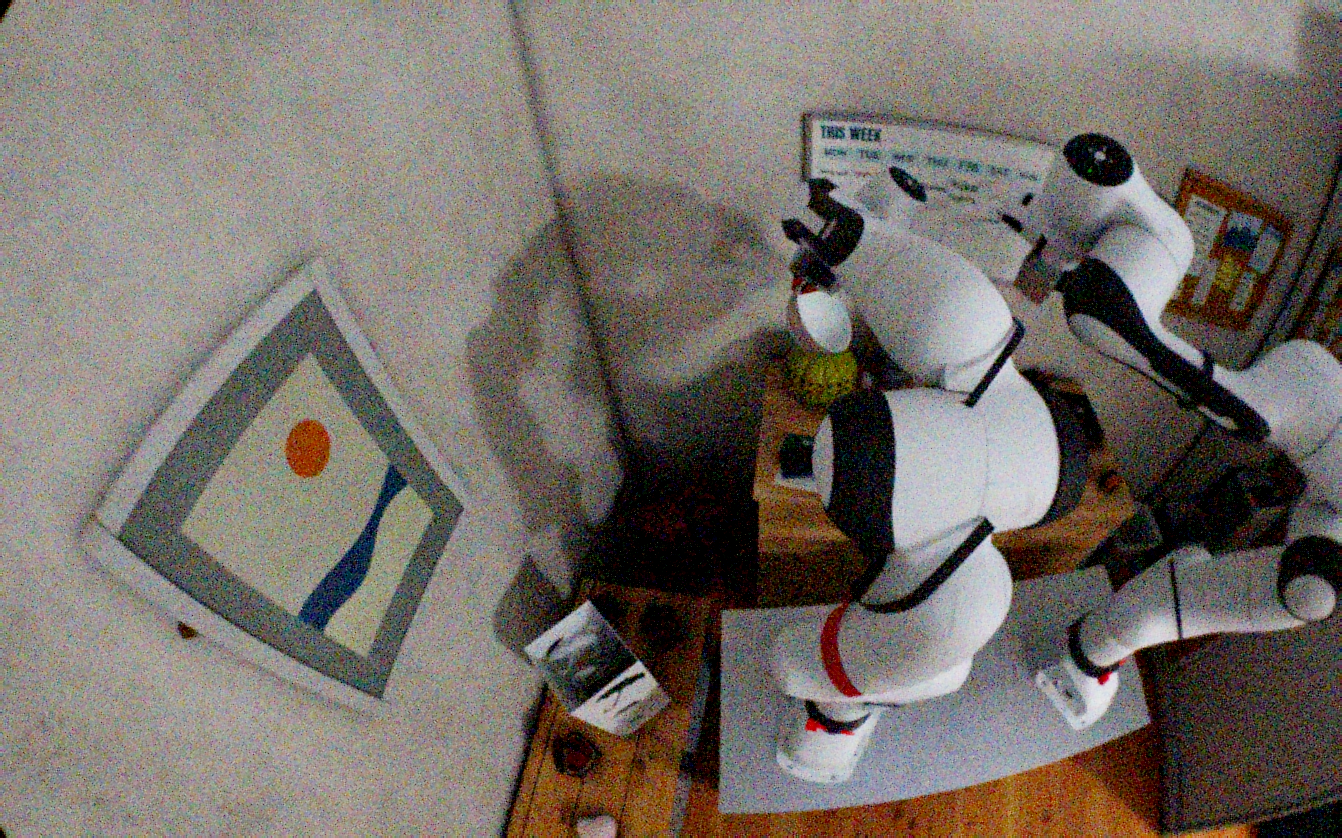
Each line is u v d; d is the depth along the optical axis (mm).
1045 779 1018
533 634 1060
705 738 1334
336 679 457
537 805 866
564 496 1223
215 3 177
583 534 1356
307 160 391
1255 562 292
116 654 176
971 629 267
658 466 1772
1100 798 896
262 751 325
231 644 309
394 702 583
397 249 583
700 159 920
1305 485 219
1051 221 380
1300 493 224
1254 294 688
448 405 747
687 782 1156
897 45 657
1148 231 282
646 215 1042
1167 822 700
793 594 1355
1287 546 216
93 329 176
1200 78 430
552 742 981
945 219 890
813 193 525
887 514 285
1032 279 495
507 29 695
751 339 1263
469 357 794
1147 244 282
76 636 135
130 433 227
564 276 1126
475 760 776
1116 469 886
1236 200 562
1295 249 535
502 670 914
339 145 432
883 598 329
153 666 217
